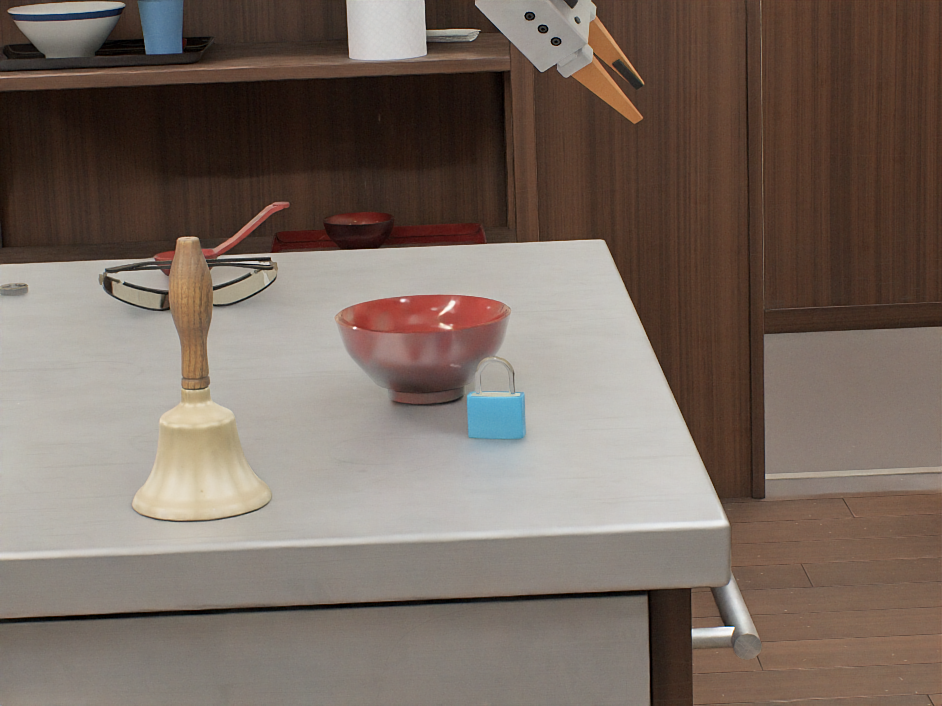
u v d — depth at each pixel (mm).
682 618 1373
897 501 4234
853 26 5420
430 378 1589
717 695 3357
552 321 1854
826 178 5498
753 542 4035
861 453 4548
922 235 5535
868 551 3964
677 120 4134
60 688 1352
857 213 5519
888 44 5431
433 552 1329
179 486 1375
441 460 1474
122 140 4118
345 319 1641
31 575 1326
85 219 4148
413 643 1351
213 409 1387
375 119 4121
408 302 1680
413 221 4163
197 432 1374
